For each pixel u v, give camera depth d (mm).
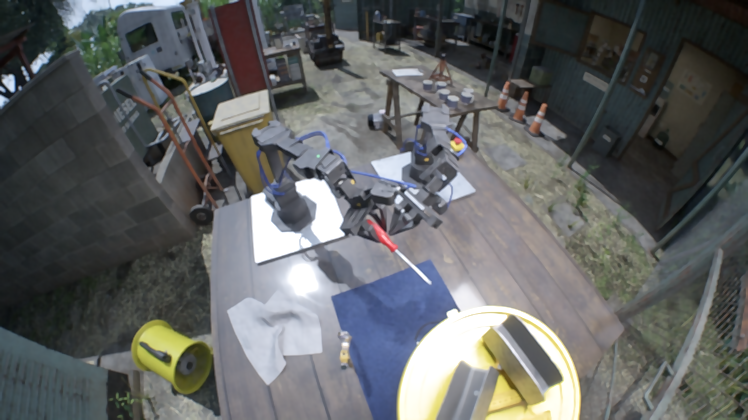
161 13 4096
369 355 671
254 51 2377
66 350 1111
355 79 4379
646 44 1622
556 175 2435
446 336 368
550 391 287
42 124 725
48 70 577
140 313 1493
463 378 310
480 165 1237
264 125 1782
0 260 874
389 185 481
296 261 899
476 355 346
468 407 279
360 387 611
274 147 628
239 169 1989
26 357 405
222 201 2314
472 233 954
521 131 3048
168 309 1544
